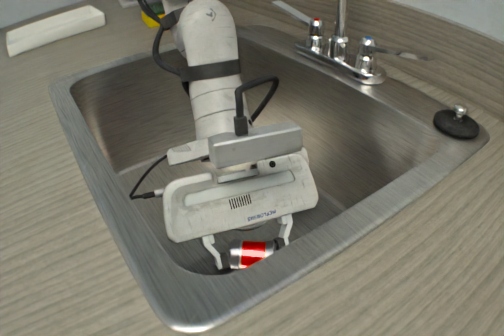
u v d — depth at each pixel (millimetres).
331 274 258
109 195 328
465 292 235
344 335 220
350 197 563
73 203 323
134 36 702
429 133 404
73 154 384
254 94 691
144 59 599
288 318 232
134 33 719
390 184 330
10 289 245
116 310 237
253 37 650
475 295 231
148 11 541
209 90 457
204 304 241
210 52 451
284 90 613
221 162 361
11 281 251
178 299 244
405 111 434
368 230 286
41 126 438
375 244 278
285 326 228
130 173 668
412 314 227
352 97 493
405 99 459
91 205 320
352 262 266
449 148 372
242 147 362
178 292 248
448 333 211
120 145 647
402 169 460
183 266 505
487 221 288
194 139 733
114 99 601
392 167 473
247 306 238
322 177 605
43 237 289
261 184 484
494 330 206
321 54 535
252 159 370
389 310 231
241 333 225
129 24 781
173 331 226
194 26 441
